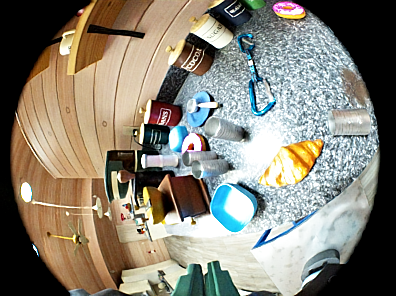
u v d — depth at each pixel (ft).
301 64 0.261
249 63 0.558
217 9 0.328
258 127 0.617
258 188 0.615
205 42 0.896
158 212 0.760
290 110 0.425
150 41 0.730
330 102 0.187
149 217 0.840
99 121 1.338
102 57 0.589
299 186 0.392
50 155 0.917
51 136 0.739
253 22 0.363
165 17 0.474
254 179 0.644
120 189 1.441
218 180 0.912
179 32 0.729
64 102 0.632
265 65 0.483
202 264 5.417
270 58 0.430
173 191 0.874
